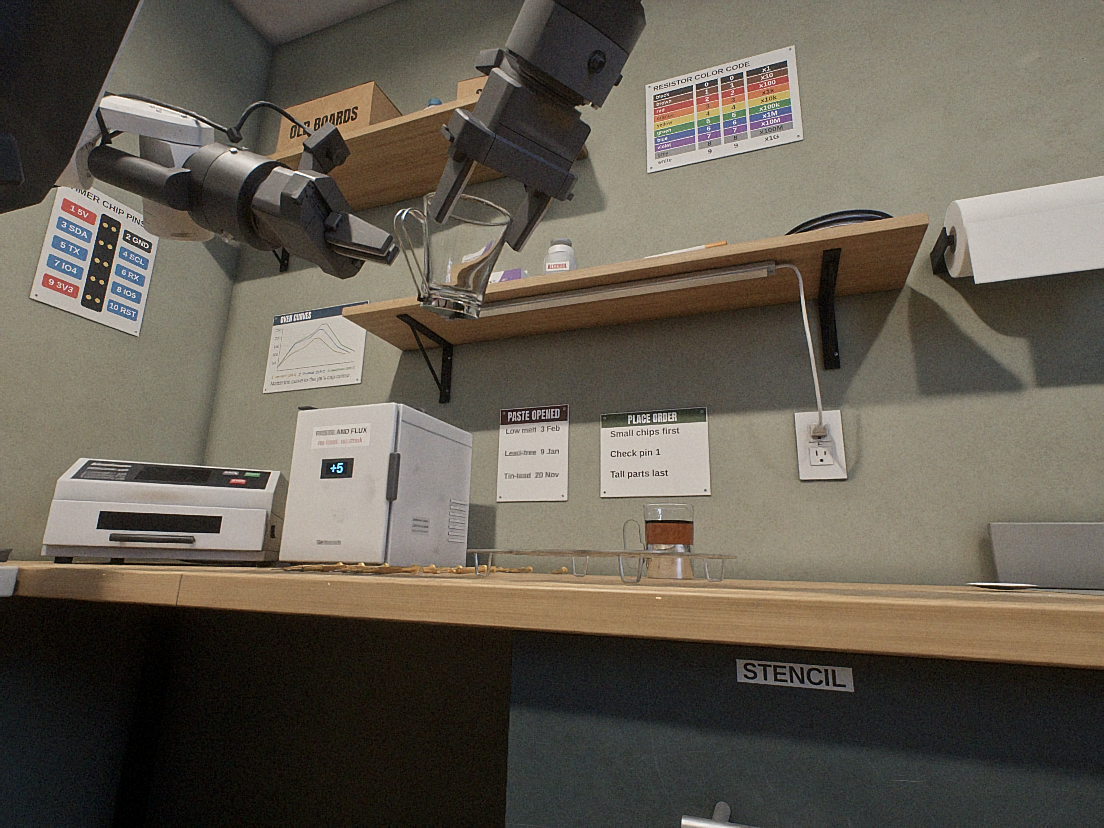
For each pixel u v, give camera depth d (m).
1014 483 0.884
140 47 1.435
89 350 1.281
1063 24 1.012
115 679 1.284
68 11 0.160
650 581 0.673
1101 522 0.814
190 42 1.564
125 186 0.559
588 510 1.113
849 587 0.623
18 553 1.137
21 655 1.131
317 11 1.710
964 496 0.903
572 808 0.418
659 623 0.402
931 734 0.355
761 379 1.055
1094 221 0.812
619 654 0.431
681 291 1.034
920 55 1.090
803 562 0.961
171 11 1.519
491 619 0.447
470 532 1.192
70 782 1.192
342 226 0.557
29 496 1.160
